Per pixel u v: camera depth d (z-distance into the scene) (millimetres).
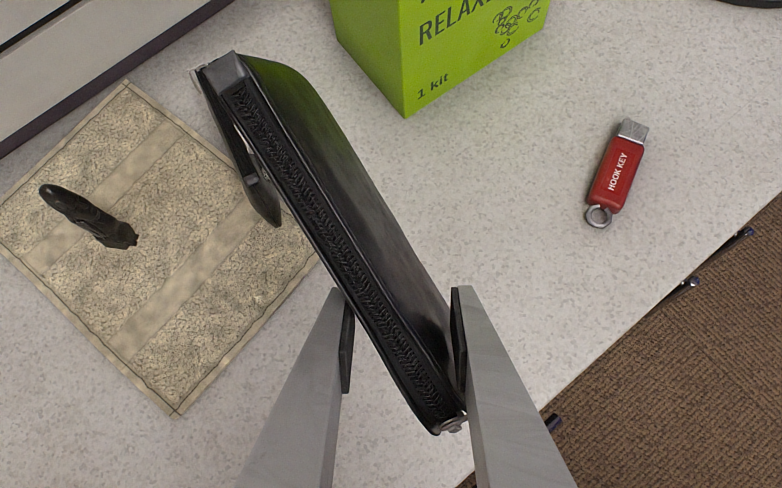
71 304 499
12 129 512
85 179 534
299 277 497
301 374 158
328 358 163
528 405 146
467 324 176
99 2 478
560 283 490
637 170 518
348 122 545
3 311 504
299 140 166
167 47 578
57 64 494
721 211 503
